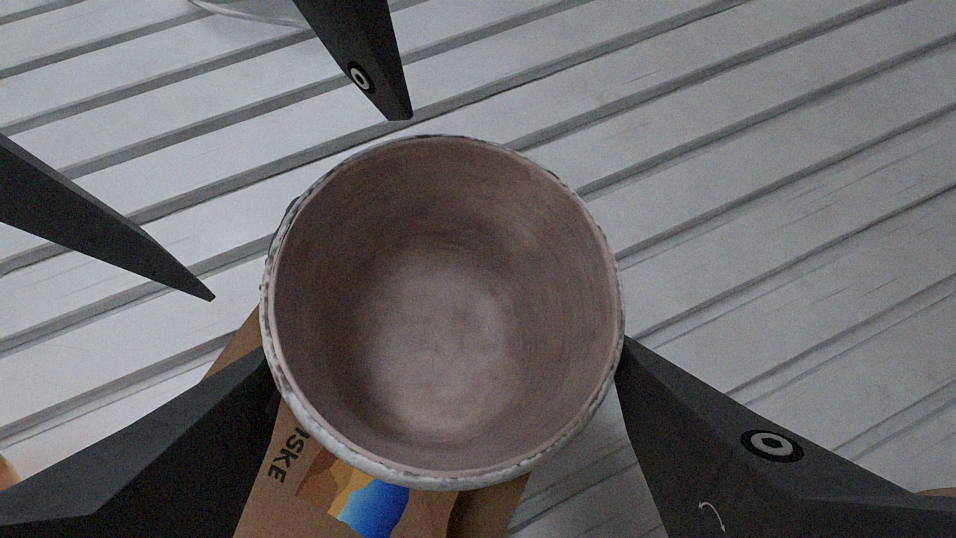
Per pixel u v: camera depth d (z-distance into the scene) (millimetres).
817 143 337
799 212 318
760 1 380
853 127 342
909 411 288
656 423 105
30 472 254
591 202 317
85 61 345
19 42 349
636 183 322
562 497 268
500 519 252
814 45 367
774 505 74
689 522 96
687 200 319
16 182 81
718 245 309
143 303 286
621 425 270
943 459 268
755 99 348
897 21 377
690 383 101
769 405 276
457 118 336
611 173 324
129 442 82
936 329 293
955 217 320
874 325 306
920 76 359
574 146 331
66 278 290
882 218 319
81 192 95
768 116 354
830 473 76
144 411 266
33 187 83
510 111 339
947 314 297
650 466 108
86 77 340
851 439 271
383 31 113
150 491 78
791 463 78
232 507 101
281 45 362
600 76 352
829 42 368
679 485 98
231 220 306
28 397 267
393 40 115
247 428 104
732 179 325
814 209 319
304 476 251
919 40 371
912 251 311
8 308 283
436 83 346
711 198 320
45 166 97
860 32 372
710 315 305
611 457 275
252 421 106
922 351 289
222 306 287
